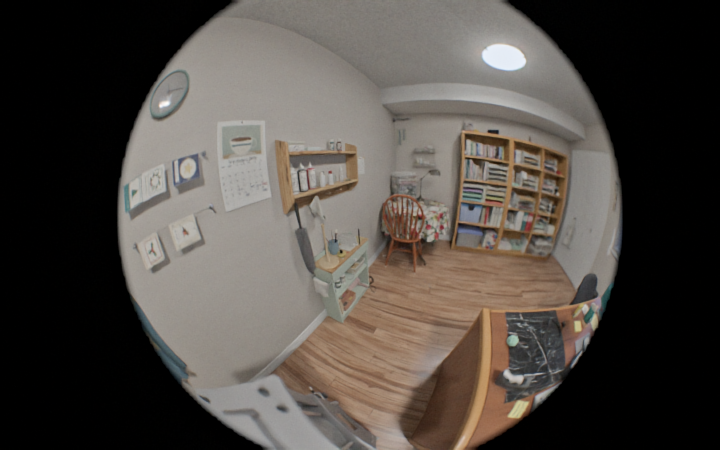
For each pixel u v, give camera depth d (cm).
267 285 76.4
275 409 11.7
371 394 59.5
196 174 34.0
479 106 140.0
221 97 34.8
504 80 81.9
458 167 217.9
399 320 124.9
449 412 20.5
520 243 184.7
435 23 41.5
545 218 140.3
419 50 81.1
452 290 151.6
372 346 100.7
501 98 108.6
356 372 77.7
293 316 94.5
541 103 74.5
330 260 111.8
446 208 196.0
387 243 265.7
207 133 36.0
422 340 101.3
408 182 226.3
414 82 148.4
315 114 93.1
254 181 65.1
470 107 152.3
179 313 21.3
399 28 54.9
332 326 119.8
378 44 77.7
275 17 23.7
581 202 74.4
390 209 199.6
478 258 199.4
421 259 211.6
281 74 58.6
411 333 109.8
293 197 78.3
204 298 38.5
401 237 188.4
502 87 97.8
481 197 191.0
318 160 105.5
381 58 100.2
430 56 87.5
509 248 187.9
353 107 130.7
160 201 19.9
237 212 58.9
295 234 95.7
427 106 180.7
